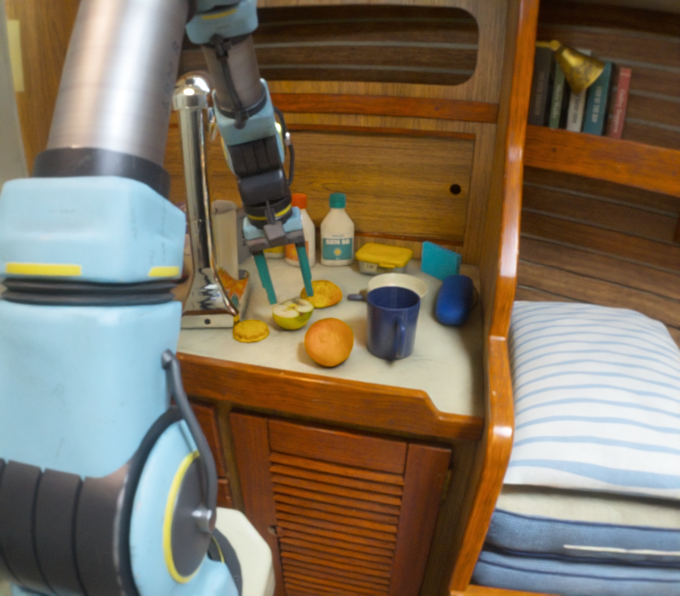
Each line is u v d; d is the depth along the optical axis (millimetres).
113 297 207
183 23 252
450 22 1006
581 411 607
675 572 579
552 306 887
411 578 795
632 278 985
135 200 207
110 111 216
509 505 600
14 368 198
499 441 497
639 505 578
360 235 1073
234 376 639
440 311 796
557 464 569
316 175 1046
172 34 240
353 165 1017
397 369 694
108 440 198
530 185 1063
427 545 739
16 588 225
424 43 1062
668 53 793
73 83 214
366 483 704
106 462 198
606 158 771
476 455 626
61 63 932
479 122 902
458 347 747
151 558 200
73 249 193
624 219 962
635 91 867
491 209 870
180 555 218
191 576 237
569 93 899
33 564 191
